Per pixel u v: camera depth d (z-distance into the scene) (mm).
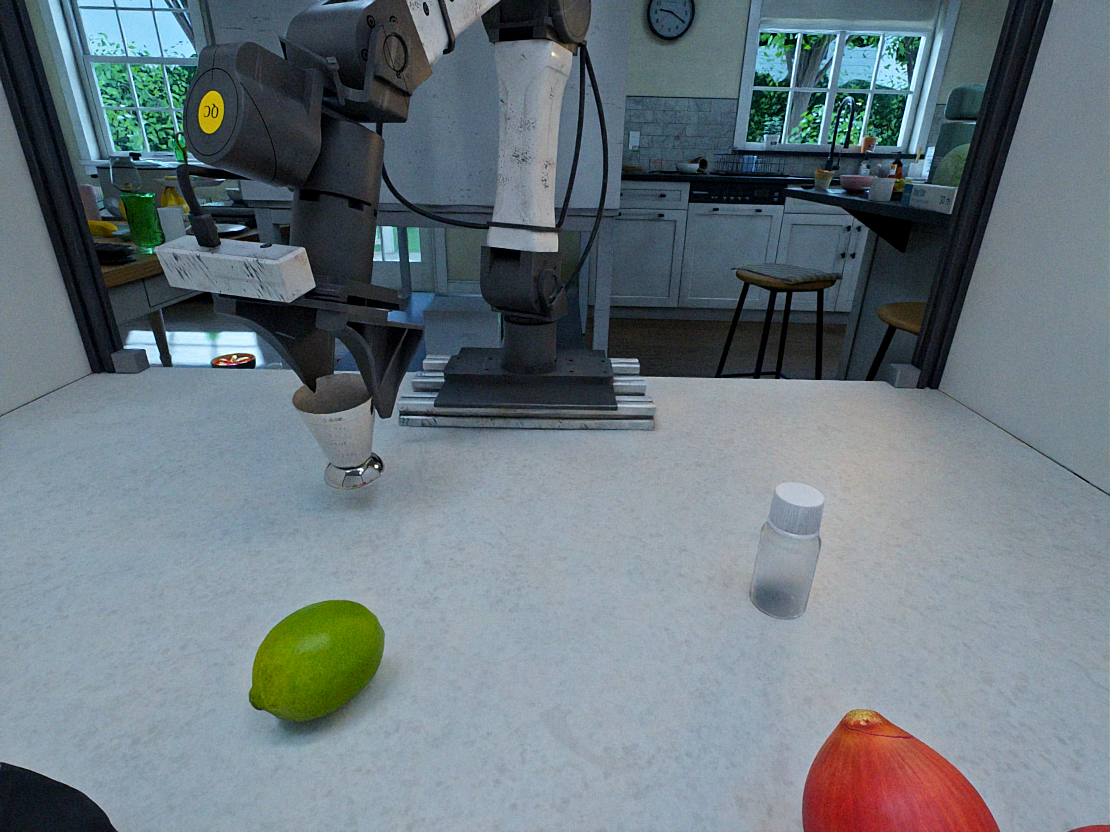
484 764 295
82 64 3996
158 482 533
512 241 616
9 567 422
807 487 381
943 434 668
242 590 406
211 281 345
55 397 703
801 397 762
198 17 3790
